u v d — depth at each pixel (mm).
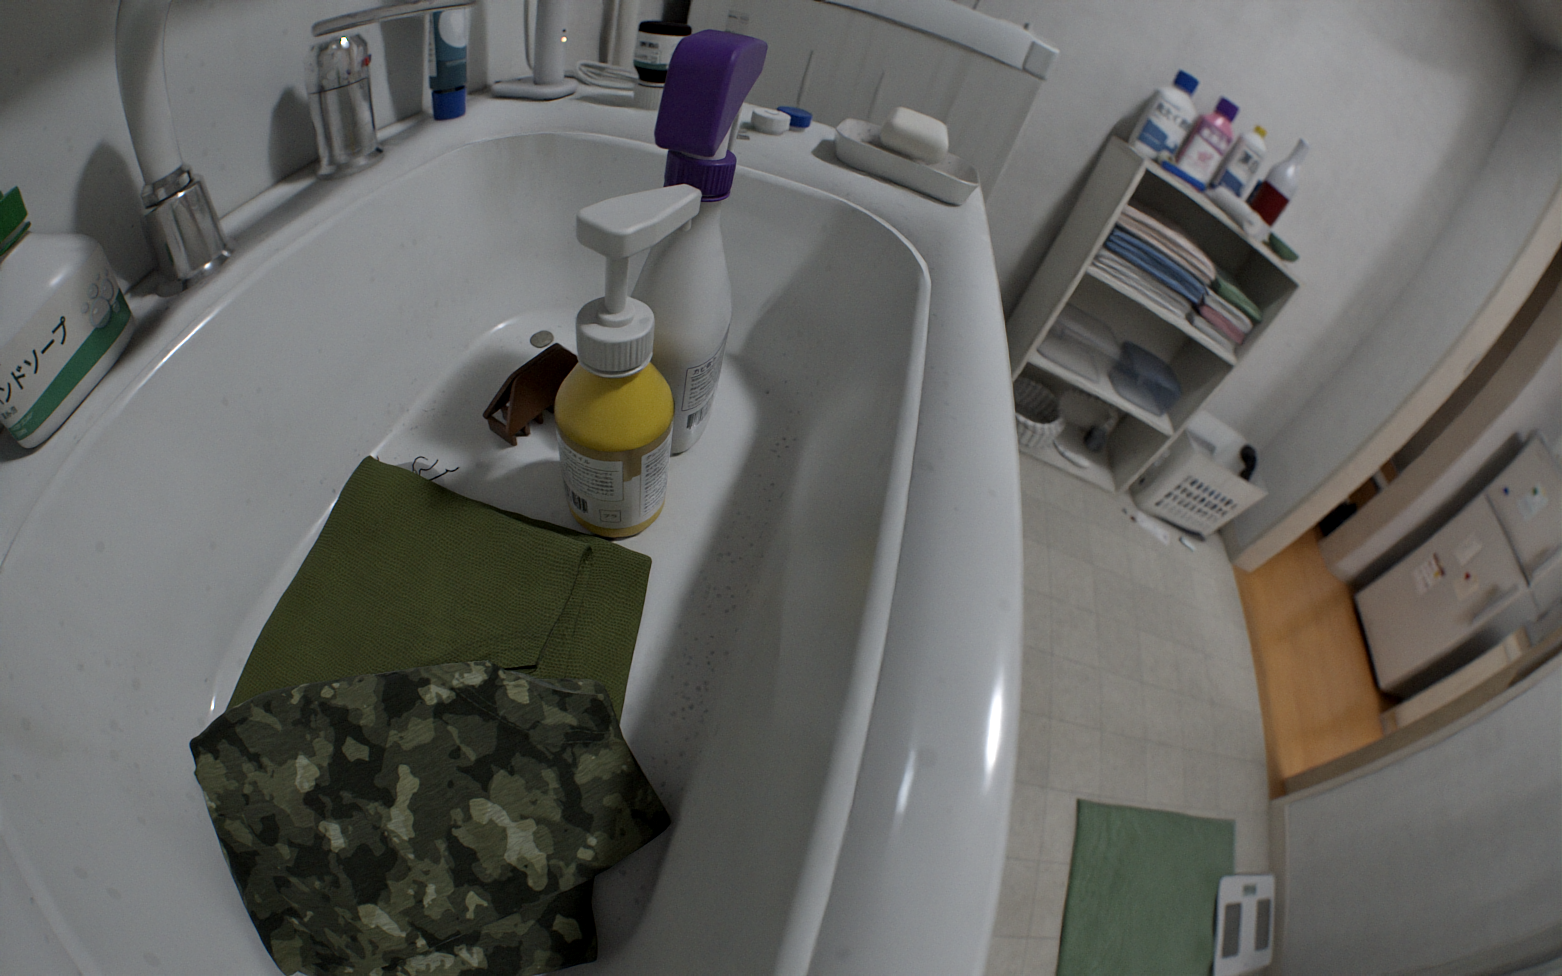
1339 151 666
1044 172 1090
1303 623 1362
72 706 70
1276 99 679
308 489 230
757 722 175
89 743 72
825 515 224
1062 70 883
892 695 125
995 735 124
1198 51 701
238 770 124
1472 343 542
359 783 157
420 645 215
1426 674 1061
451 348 327
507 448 306
